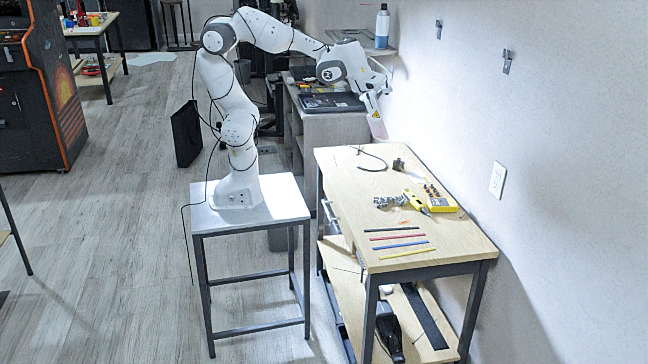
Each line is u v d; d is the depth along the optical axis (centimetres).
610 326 112.7
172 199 323.5
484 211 165.1
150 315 228.1
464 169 176.7
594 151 112.9
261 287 246.9
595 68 110.3
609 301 112.4
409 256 150.8
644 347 103.6
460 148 178.3
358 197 182.9
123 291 242.5
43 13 325.8
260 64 571.6
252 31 154.7
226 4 730.7
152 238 283.4
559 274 129.1
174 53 681.3
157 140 410.2
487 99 157.0
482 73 158.6
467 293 183.0
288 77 320.9
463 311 187.6
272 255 270.8
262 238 285.2
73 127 367.6
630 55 100.6
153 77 575.2
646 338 102.9
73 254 268.7
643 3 96.4
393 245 155.6
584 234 118.5
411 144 225.9
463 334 174.9
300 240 284.0
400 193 186.1
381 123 167.7
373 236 160.2
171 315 228.3
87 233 286.9
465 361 181.2
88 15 520.1
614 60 104.8
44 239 280.8
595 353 118.4
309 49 167.6
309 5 445.1
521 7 135.2
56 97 336.4
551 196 129.6
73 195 326.1
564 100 121.4
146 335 217.0
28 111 323.9
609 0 104.7
